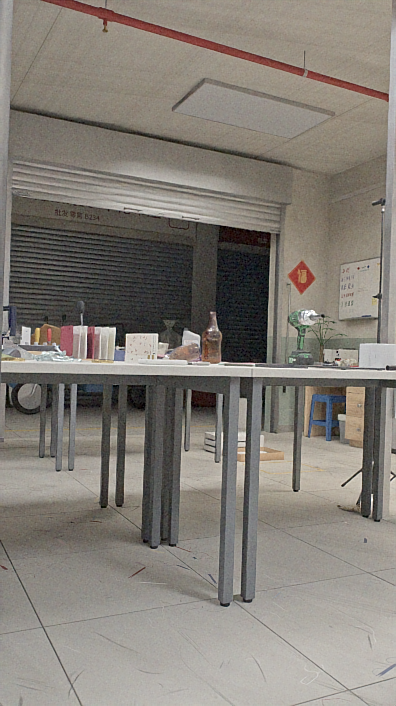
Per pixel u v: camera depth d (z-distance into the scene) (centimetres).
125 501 321.4
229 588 189.2
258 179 613.3
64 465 419.0
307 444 565.3
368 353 239.9
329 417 594.8
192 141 583.9
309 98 479.9
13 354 182.6
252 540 192.7
